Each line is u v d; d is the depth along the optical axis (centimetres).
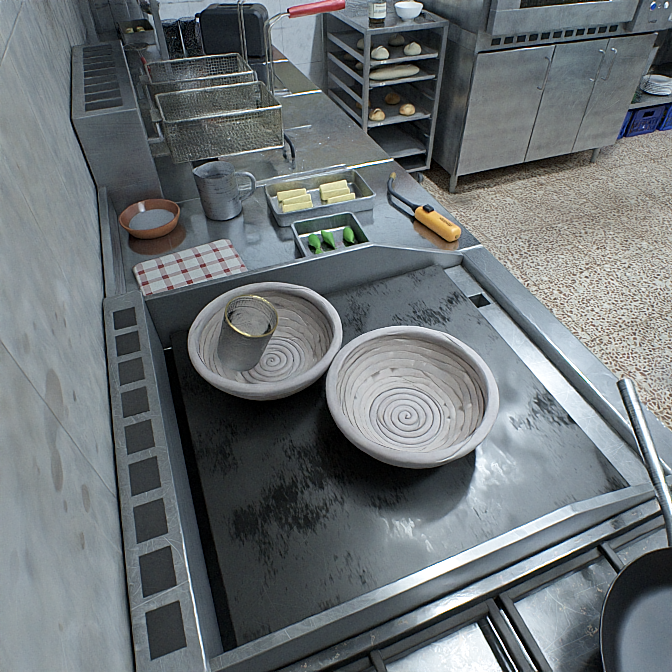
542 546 61.8
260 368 82.7
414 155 303.7
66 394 50.1
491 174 311.5
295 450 72.6
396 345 79.6
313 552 62.1
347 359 75.9
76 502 44.0
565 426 74.9
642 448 63.5
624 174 311.1
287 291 86.3
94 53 133.8
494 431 74.5
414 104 285.2
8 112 57.0
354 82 305.5
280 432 74.8
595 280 236.3
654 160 324.9
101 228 100.5
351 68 270.2
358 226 107.6
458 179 307.1
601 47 255.3
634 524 65.6
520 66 245.7
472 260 104.5
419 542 62.8
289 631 48.4
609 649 52.0
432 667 57.1
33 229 54.6
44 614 31.9
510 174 311.3
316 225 110.6
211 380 71.6
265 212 118.7
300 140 146.1
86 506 46.3
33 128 67.5
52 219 64.5
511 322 94.5
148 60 205.3
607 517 65.2
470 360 74.1
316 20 277.6
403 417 75.4
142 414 65.3
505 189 298.0
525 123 271.5
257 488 68.4
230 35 198.8
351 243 108.9
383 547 62.5
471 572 56.6
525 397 78.9
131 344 74.3
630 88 281.7
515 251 253.3
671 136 351.8
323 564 61.1
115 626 44.3
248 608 57.6
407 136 303.3
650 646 53.6
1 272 41.6
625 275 238.9
